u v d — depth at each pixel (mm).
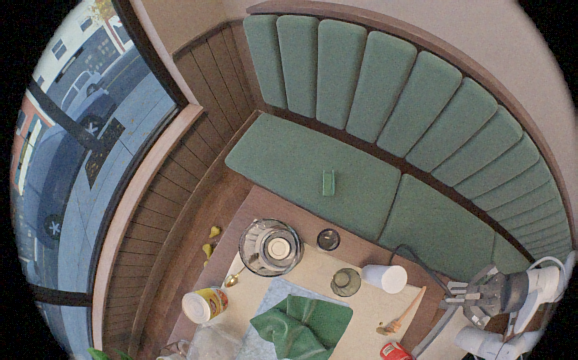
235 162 845
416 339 288
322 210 742
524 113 203
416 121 530
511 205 426
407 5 284
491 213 577
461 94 329
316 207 748
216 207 1249
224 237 433
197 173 1115
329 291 372
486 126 338
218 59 780
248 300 370
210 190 1301
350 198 749
